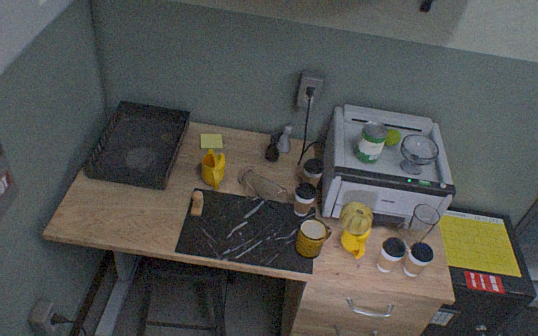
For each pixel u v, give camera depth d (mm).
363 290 1340
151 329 1913
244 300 2063
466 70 1497
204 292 2066
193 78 1622
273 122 1718
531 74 1484
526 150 1691
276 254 1359
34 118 1243
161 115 1707
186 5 1441
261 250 1363
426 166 1467
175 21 1481
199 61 1572
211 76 1609
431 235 1495
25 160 1232
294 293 1656
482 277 1672
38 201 1342
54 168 1409
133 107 1696
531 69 1472
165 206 1439
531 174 1766
